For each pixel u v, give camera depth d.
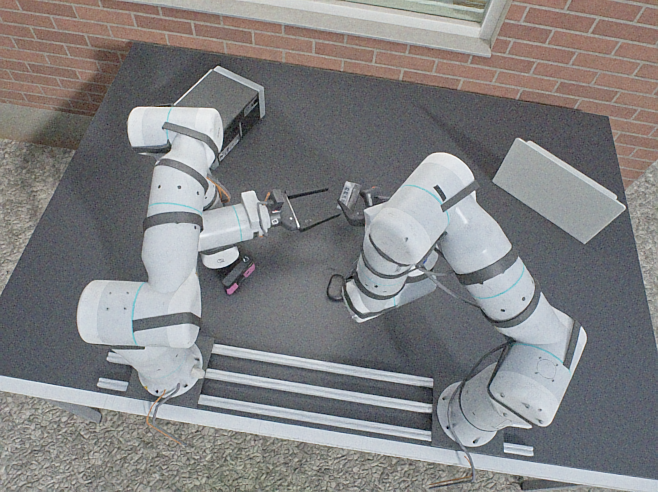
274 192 1.215
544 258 1.472
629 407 1.261
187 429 1.972
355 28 1.732
